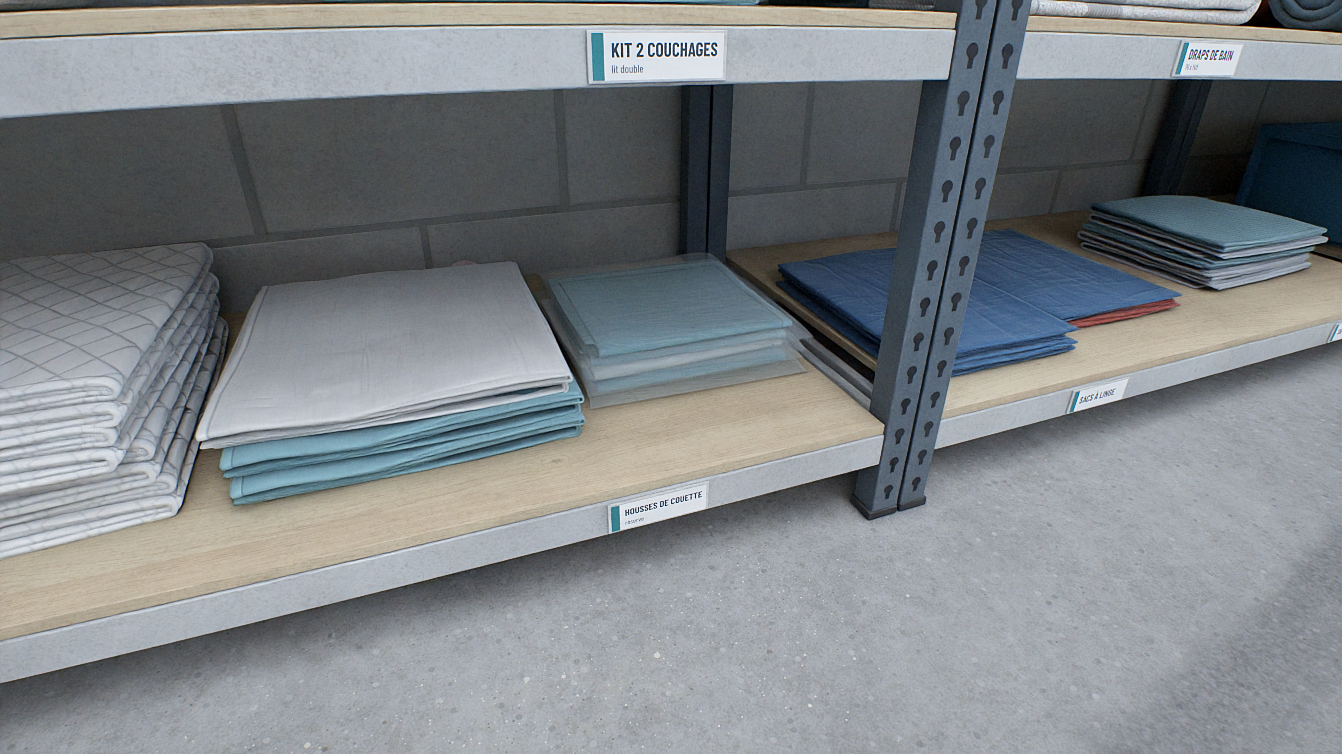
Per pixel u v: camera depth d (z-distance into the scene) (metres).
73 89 0.368
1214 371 0.977
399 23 0.417
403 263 1.079
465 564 0.619
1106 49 0.635
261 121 0.921
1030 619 0.681
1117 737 0.568
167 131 0.884
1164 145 1.564
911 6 0.752
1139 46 0.648
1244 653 0.643
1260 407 1.054
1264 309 1.067
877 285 1.023
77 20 0.357
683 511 0.688
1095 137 1.523
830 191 1.320
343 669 0.617
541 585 0.713
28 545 0.554
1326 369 1.174
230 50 0.389
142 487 0.588
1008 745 0.563
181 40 0.378
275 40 0.395
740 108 1.176
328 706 0.584
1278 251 1.174
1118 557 0.760
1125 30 0.636
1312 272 1.232
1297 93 1.733
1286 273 1.197
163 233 0.934
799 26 0.519
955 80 0.584
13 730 0.549
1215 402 1.066
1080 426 0.999
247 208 0.962
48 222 0.875
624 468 0.676
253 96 0.403
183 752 0.541
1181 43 0.665
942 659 0.639
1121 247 1.254
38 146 0.836
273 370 0.662
